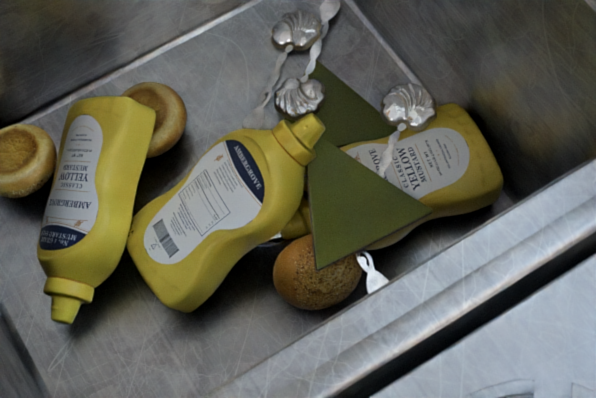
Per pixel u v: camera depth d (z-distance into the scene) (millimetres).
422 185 842
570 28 694
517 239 584
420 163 850
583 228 583
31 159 889
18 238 899
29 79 922
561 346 555
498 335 560
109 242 817
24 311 866
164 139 896
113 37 940
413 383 550
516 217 590
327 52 974
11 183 879
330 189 820
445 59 883
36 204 914
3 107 930
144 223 838
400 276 580
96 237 811
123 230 825
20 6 851
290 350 560
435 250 871
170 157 929
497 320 564
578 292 569
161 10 949
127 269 879
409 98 870
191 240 809
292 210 803
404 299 571
